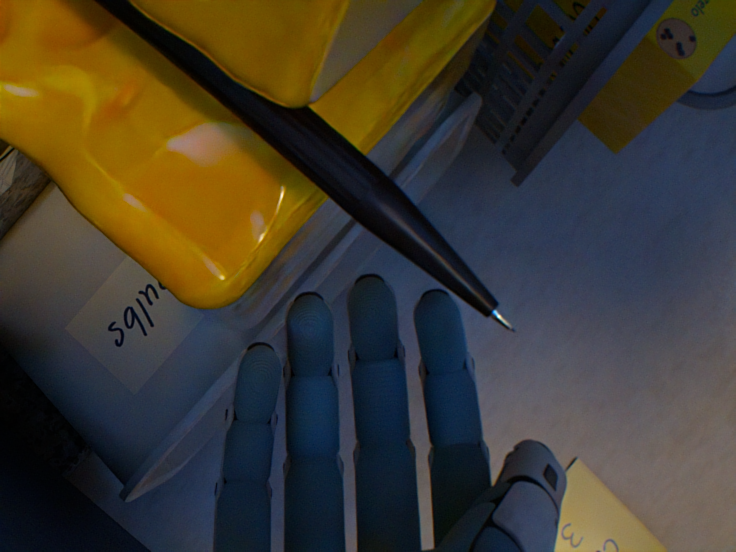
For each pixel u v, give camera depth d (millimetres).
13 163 369
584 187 522
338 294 511
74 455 557
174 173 237
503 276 532
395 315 311
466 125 409
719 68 504
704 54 331
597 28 313
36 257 416
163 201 237
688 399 511
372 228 180
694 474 511
